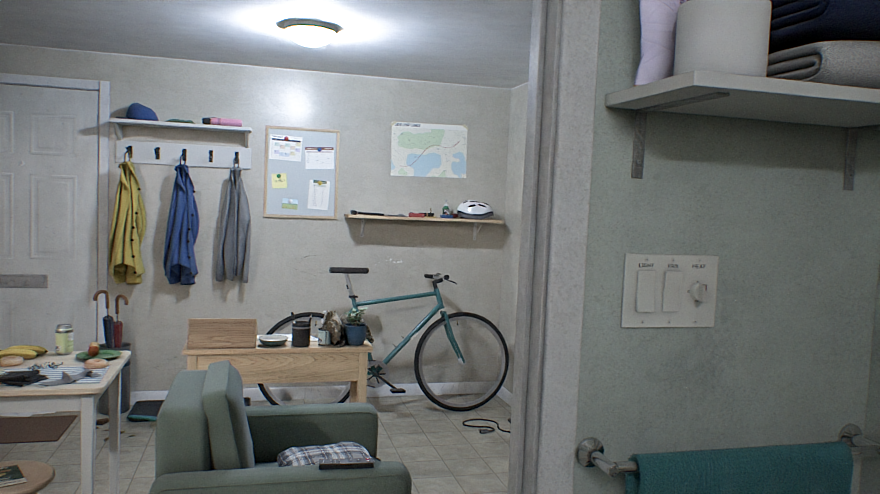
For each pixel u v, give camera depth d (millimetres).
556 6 1001
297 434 2736
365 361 3038
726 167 1092
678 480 1012
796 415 1166
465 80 4899
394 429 4382
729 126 1087
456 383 5237
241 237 4612
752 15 841
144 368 4660
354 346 3034
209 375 2399
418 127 5011
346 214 4795
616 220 1049
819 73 884
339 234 4926
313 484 2121
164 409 2138
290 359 2957
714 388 1119
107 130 4472
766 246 1123
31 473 2391
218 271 4643
